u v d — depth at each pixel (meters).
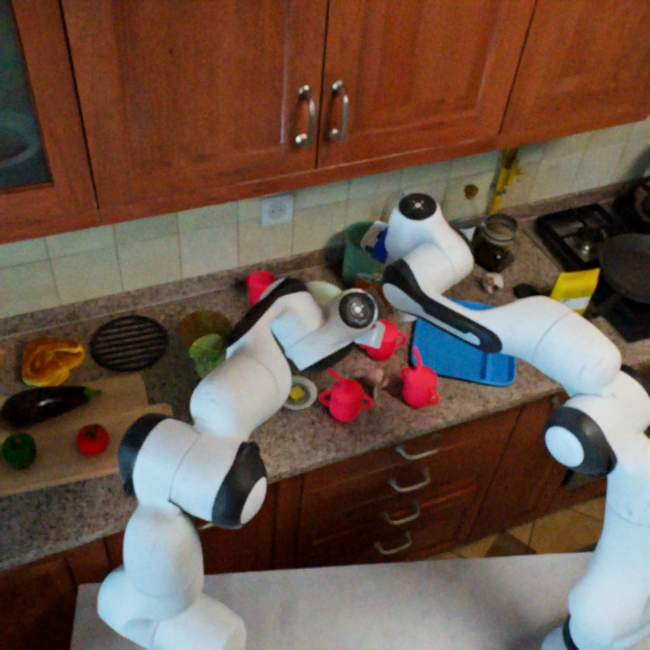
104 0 1.114
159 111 1.267
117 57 1.183
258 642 1.581
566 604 1.688
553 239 2.256
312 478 1.793
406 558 2.361
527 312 1.268
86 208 1.340
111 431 1.682
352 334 1.351
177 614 1.144
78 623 1.584
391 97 1.434
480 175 2.152
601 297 2.114
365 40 1.335
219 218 1.890
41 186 1.282
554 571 1.738
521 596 1.692
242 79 1.286
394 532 2.189
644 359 1.973
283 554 2.007
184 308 1.980
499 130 1.609
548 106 1.610
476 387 1.867
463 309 1.313
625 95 1.679
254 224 1.949
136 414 1.718
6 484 1.577
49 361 1.763
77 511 1.565
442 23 1.367
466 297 2.085
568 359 1.219
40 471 1.602
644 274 2.120
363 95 1.411
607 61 1.590
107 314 1.943
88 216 1.354
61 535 1.527
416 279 1.354
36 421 1.640
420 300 1.343
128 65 1.199
